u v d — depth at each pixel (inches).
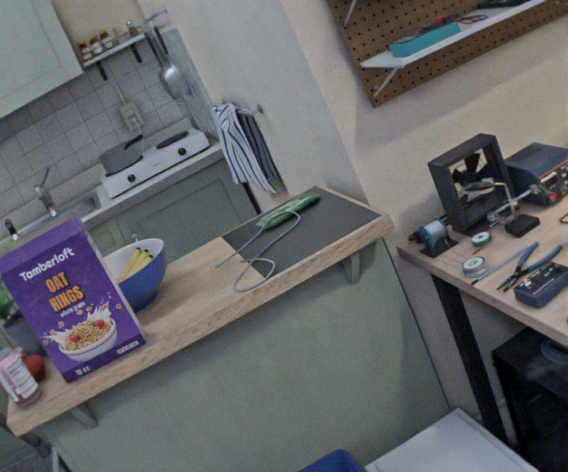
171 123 131.00
